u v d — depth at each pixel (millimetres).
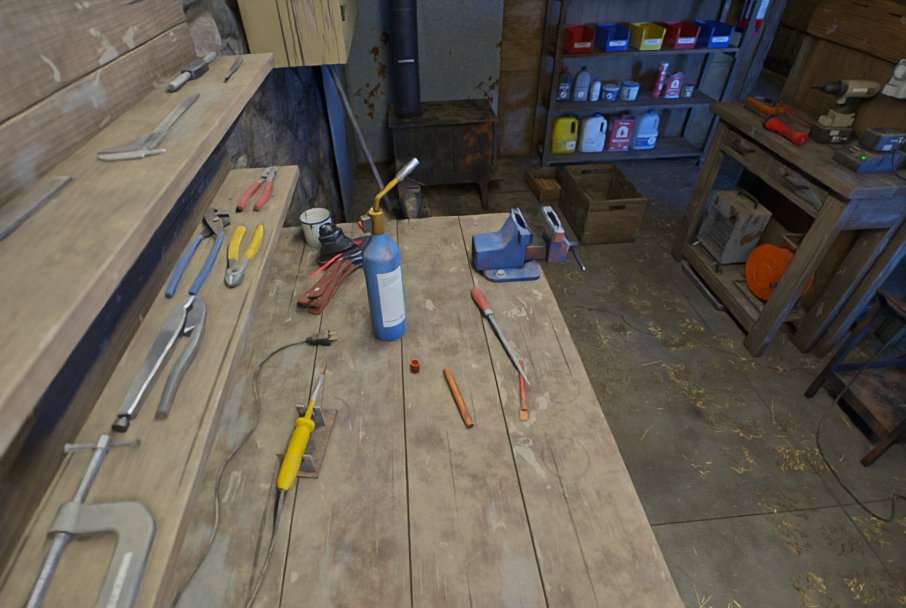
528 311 1076
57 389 482
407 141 2858
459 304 1103
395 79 2769
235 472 790
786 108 2080
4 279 341
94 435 503
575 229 2907
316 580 658
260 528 717
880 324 2155
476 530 705
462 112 2911
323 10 1203
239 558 683
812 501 1601
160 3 750
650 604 621
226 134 857
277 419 871
